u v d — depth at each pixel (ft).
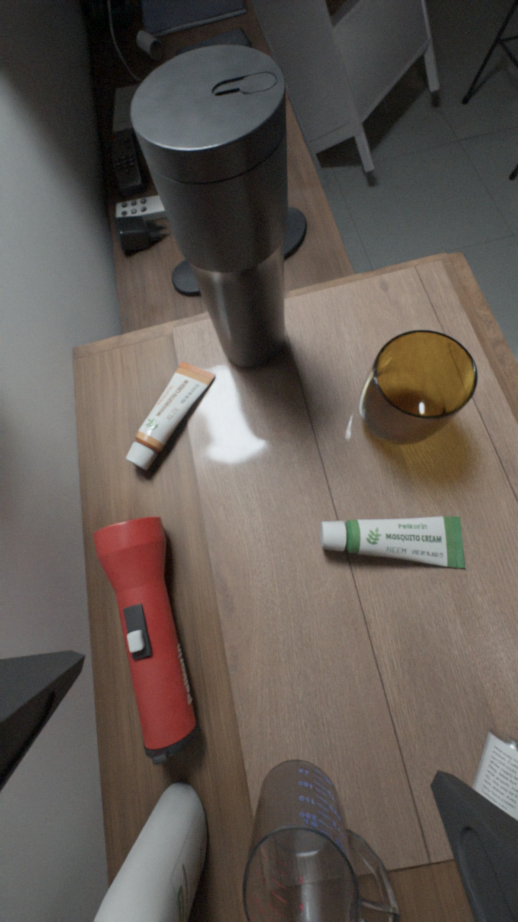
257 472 1.134
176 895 0.672
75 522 1.130
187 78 0.590
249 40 2.365
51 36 1.917
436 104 5.504
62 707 0.885
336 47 3.746
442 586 0.981
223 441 1.177
